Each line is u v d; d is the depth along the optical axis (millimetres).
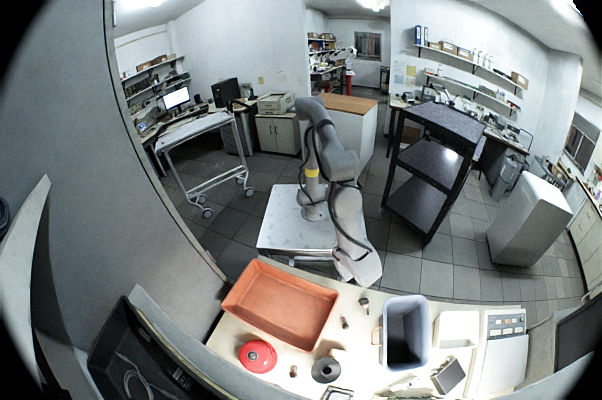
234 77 2605
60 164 105
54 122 75
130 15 838
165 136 1541
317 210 810
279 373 409
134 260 276
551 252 970
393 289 1317
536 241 845
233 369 174
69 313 91
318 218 817
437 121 1011
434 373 316
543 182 782
